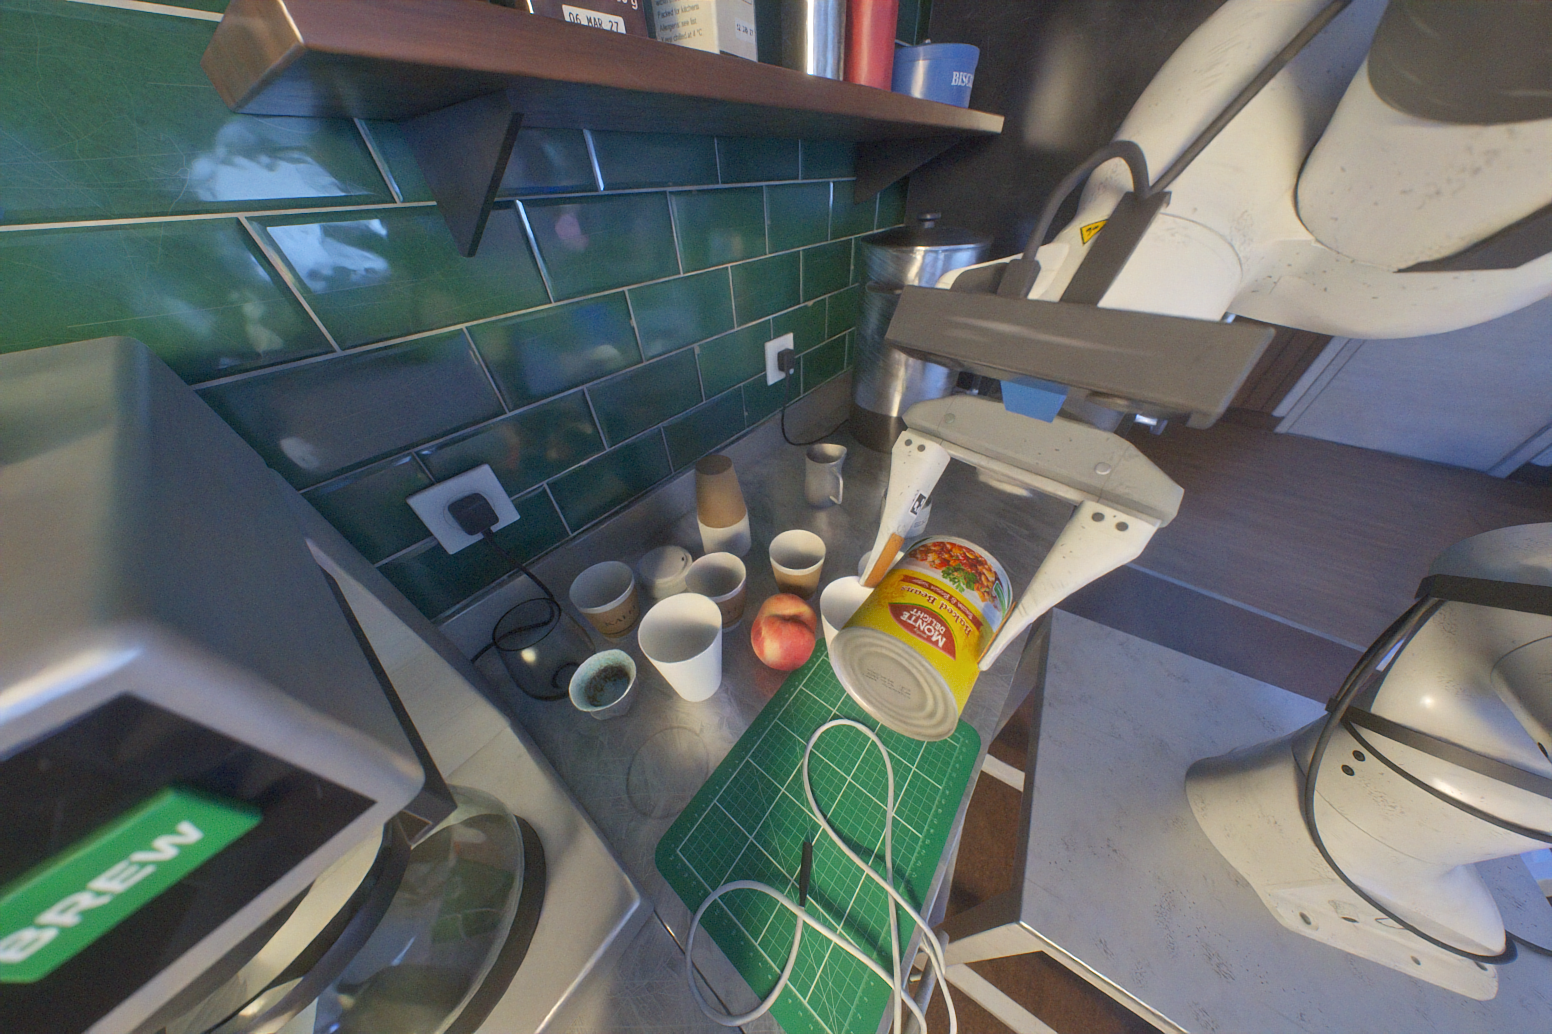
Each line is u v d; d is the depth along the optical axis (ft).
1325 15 0.441
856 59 1.767
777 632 1.560
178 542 0.362
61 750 0.248
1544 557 0.921
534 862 1.086
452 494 1.490
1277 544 6.137
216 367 1.013
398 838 0.758
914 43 2.676
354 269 1.131
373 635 0.963
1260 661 4.727
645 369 1.978
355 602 0.912
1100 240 0.589
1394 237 0.475
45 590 0.275
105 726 0.257
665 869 1.219
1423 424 7.438
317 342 1.126
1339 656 4.743
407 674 1.056
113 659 0.253
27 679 0.234
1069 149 2.457
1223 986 1.224
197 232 0.926
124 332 0.902
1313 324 0.622
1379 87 0.416
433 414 1.389
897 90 2.072
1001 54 2.424
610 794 1.381
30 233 0.792
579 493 1.943
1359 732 1.127
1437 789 1.000
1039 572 0.636
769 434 2.923
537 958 0.960
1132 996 1.216
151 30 0.808
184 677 0.279
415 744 0.561
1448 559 1.075
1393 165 0.435
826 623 1.450
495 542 1.631
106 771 0.264
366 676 0.516
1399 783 1.049
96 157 0.812
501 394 1.533
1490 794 0.955
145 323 0.917
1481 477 7.220
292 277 1.055
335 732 0.369
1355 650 4.794
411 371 1.304
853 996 1.020
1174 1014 1.187
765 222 2.240
